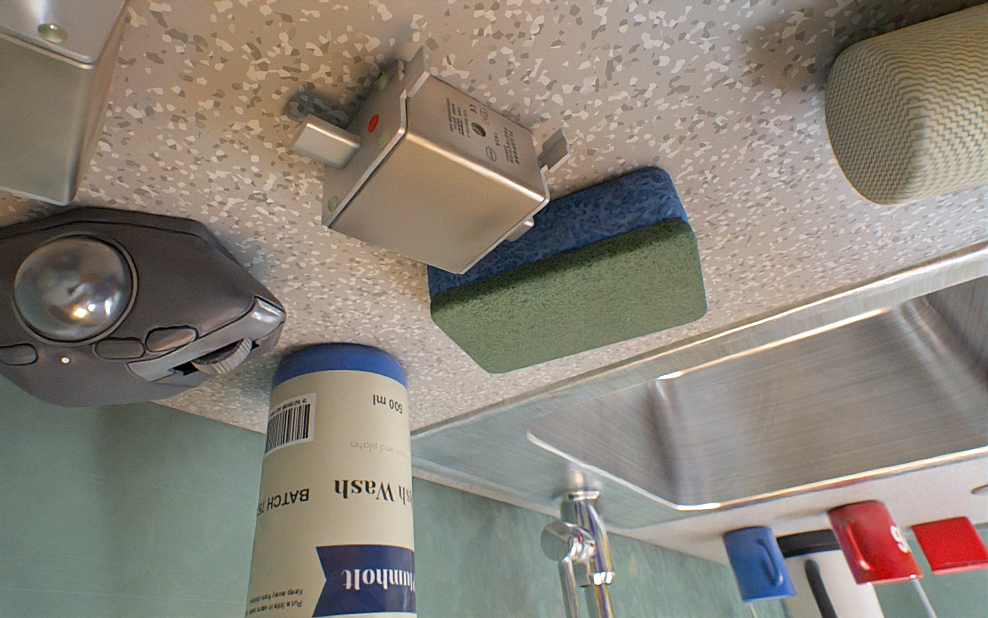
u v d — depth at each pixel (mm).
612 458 551
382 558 225
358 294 242
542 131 176
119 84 149
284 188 186
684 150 189
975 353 575
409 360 298
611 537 793
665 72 162
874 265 262
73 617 244
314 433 245
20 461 251
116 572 265
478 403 356
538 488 540
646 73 162
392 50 148
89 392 184
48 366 173
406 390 288
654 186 187
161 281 178
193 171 176
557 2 142
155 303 176
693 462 726
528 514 619
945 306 587
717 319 292
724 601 1172
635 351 314
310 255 217
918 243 250
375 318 259
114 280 170
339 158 156
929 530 1014
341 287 236
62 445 267
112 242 178
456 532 497
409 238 167
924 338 641
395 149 138
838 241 242
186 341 178
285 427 252
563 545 489
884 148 146
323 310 250
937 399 620
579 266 183
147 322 175
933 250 256
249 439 355
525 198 157
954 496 816
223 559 311
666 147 187
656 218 181
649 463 650
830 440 660
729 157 194
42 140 126
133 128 161
